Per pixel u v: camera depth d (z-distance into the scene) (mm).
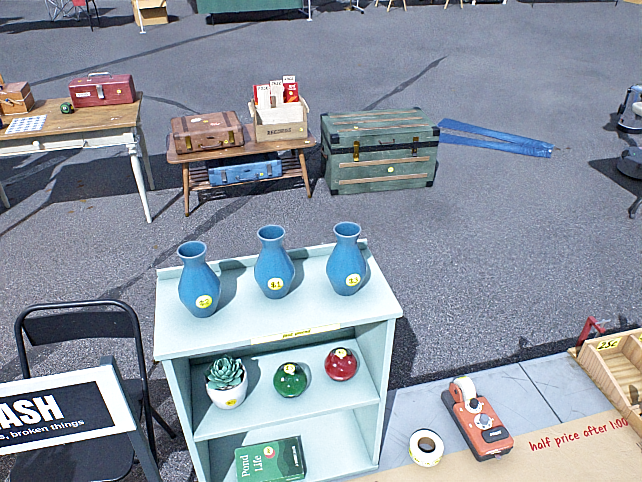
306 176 3510
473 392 1214
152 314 2615
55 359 2357
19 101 2999
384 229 3269
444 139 4460
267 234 815
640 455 1144
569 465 1128
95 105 3122
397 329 2513
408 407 1268
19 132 2790
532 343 2423
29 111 3074
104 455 1461
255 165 3380
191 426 900
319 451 1152
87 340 2460
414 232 3237
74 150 4353
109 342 2449
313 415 946
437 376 2263
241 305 843
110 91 3093
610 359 1374
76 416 805
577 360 1376
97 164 4113
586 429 1205
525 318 2568
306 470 1113
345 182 3590
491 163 4069
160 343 771
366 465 1122
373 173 3592
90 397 788
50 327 1579
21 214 3464
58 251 3091
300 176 3898
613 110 5099
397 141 3473
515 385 1321
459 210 3460
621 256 3004
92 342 2449
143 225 3331
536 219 3358
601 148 4312
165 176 3919
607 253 3031
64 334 1609
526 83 5842
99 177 3918
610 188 3713
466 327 2519
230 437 1183
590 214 3407
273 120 3374
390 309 832
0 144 2823
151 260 3007
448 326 2527
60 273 2907
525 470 1120
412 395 1299
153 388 2216
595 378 1314
